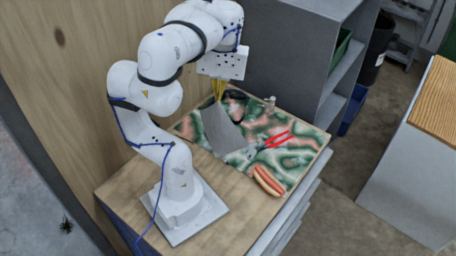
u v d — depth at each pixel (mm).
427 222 1541
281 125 1161
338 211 1867
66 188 884
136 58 885
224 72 809
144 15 829
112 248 1246
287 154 1069
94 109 845
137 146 741
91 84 797
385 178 1609
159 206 849
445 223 1448
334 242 1729
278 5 1025
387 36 2291
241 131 1147
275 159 1056
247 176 1014
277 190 936
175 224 873
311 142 1101
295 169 1025
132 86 587
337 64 1429
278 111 1212
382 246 1682
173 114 1167
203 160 1064
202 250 848
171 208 844
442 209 1421
